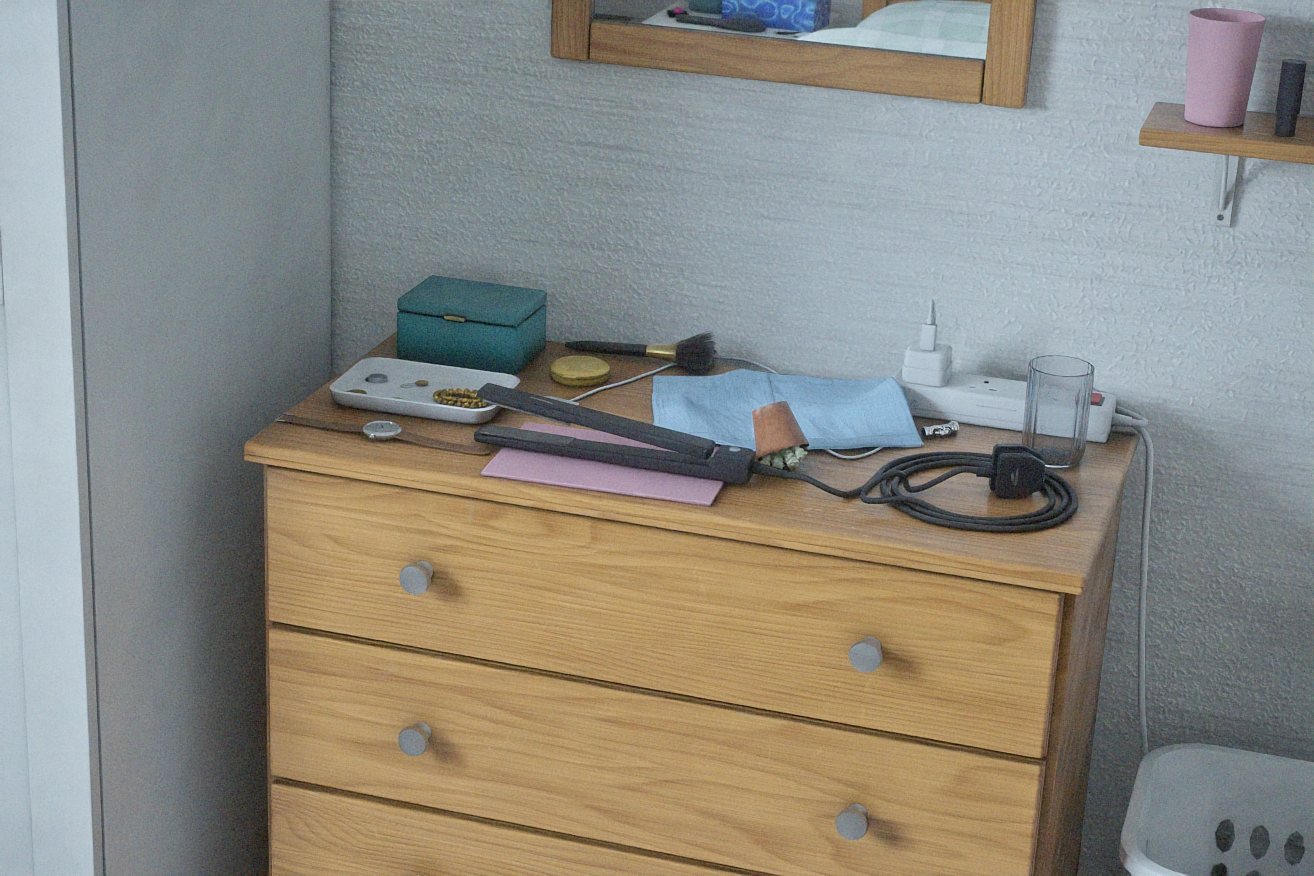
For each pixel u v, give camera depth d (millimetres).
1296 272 2538
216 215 2543
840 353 2717
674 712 2408
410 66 2756
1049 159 2576
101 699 2455
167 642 2579
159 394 2479
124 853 2555
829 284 2694
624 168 2720
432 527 2421
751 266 2714
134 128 2349
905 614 2300
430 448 2452
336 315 2889
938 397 2583
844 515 2336
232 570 2708
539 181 2756
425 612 2455
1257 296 2558
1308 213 2515
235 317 2622
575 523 2372
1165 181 2547
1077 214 2586
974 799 2342
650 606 2377
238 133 2565
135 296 2400
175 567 2571
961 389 2583
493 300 2684
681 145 2691
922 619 2296
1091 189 2573
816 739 2371
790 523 2311
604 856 2488
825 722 2374
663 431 2407
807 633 2337
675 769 2430
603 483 2374
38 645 2426
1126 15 2503
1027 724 2300
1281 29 2463
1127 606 2715
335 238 2856
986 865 2362
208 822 2745
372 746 2528
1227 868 2746
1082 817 2757
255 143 2607
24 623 2422
